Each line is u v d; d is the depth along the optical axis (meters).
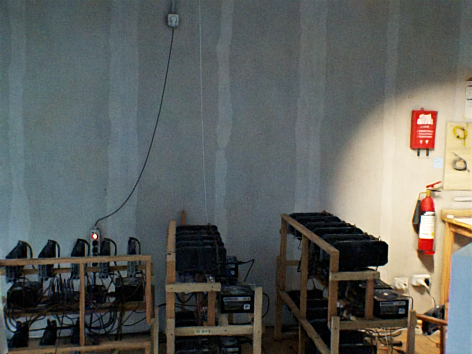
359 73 3.397
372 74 3.414
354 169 3.457
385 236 3.544
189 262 2.266
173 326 2.067
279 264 3.219
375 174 3.486
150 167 3.220
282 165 3.367
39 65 3.049
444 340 2.695
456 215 3.591
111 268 2.520
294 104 3.341
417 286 3.623
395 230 3.552
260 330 2.112
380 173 3.492
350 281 2.561
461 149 3.562
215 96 3.247
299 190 3.404
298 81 3.331
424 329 2.792
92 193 3.174
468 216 3.598
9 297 2.451
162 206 3.257
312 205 3.430
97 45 3.095
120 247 3.236
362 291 2.461
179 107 3.215
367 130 3.446
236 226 3.353
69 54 3.072
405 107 3.477
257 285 3.417
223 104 3.261
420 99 3.490
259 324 2.109
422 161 3.537
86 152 3.144
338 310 2.824
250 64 3.266
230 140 3.291
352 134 3.430
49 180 3.123
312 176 3.410
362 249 2.309
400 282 3.557
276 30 3.274
